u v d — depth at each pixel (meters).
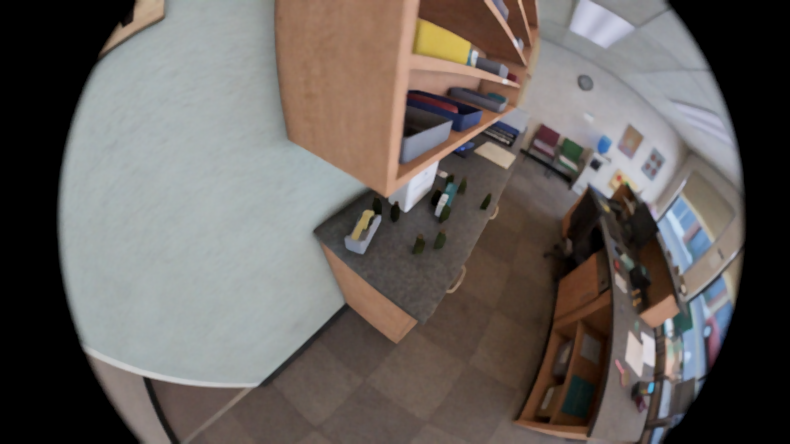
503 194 2.399
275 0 0.133
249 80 0.215
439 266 0.559
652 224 0.666
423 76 0.580
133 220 0.107
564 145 2.795
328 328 1.132
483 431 0.673
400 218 0.673
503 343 1.137
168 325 0.195
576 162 2.771
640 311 0.526
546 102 2.650
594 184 2.756
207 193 0.253
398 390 0.901
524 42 0.637
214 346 0.360
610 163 2.232
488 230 1.913
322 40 0.158
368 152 0.231
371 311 0.823
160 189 0.154
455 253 0.596
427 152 0.328
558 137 2.806
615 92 1.490
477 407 0.811
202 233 0.269
